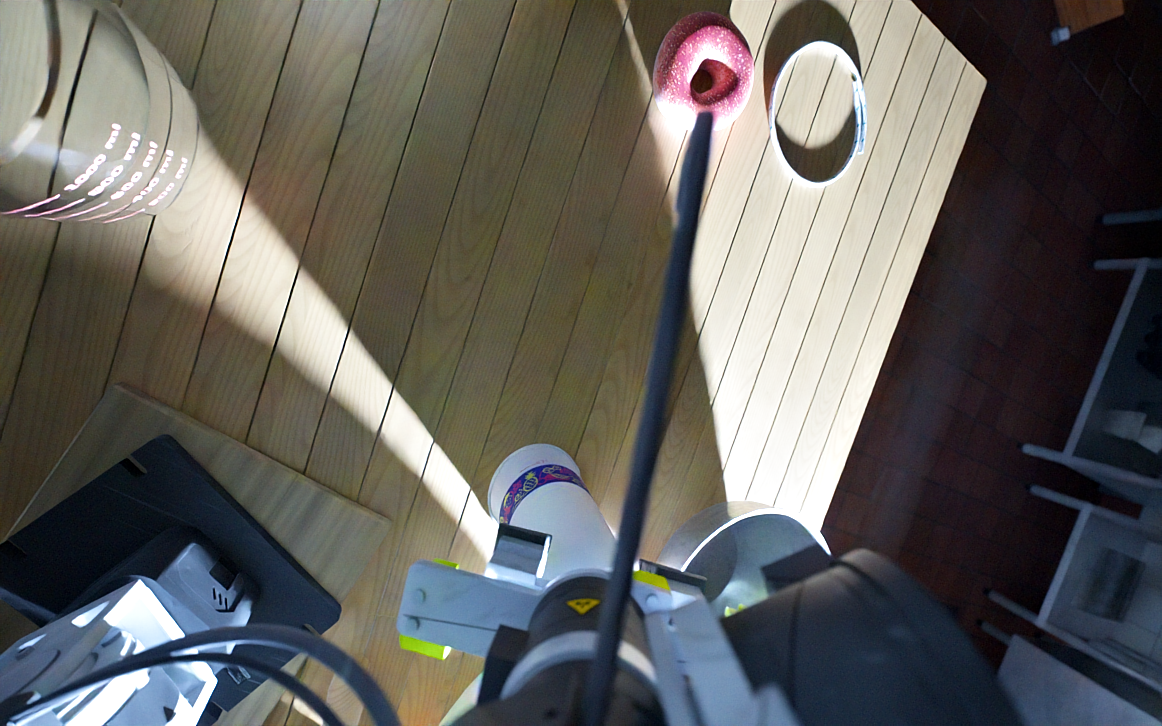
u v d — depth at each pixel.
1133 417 1.969
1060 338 2.182
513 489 0.361
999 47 1.743
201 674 0.271
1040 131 1.898
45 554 0.289
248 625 0.151
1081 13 1.732
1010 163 1.870
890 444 1.898
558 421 0.414
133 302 0.299
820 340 0.503
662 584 0.197
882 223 0.506
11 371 0.285
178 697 0.231
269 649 0.343
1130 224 2.226
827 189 0.473
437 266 0.358
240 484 0.327
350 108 0.322
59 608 0.296
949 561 2.171
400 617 0.190
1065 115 1.934
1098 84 1.973
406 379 0.364
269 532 0.339
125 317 0.300
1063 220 2.044
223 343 0.319
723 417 0.475
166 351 0.309
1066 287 2.133
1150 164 2.199
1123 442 2.071
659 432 0.091
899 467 1.943
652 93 0.395
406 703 0.408
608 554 0.271
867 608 0.100
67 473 0.293
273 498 0.336
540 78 0.361
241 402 0.329
